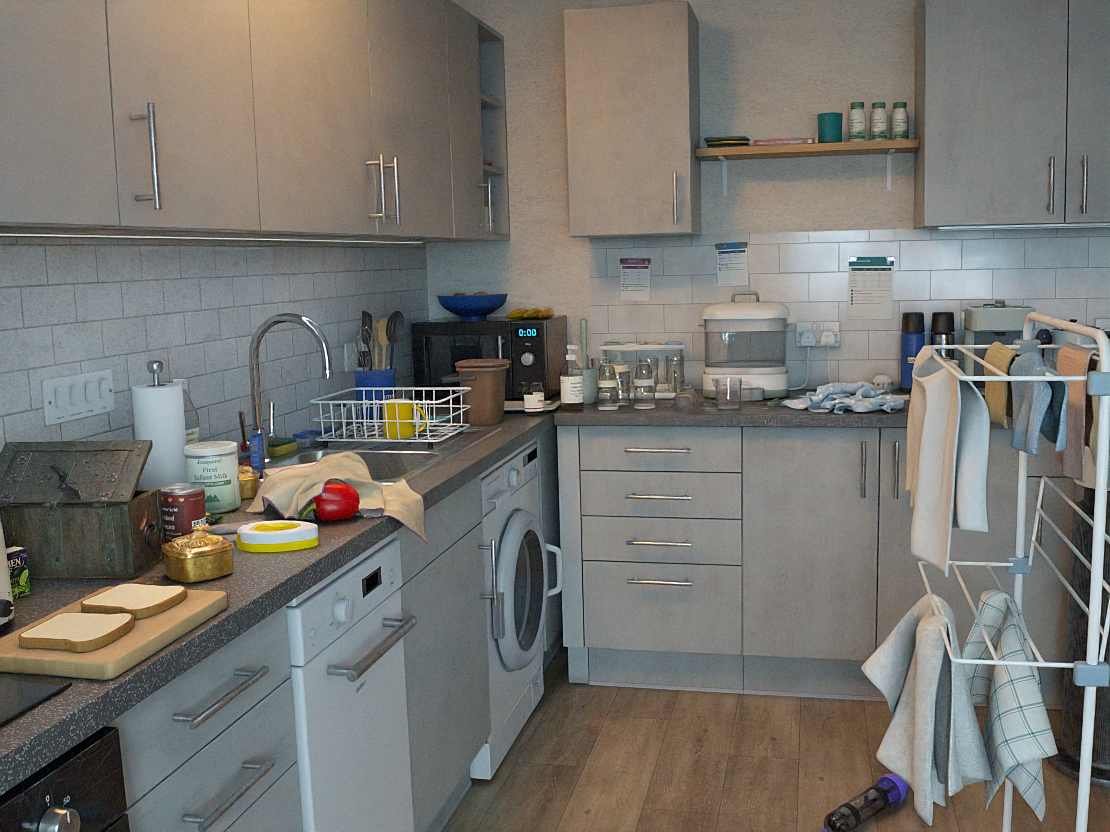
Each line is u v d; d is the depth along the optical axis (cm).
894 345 365.0
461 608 257.8
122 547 164.4
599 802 274.9
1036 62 313.4
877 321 365.1
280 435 288.8
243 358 269.5
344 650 189.3
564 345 382.9
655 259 379.0
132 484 165.1
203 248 251.1
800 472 321.3
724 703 334.3
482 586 274.4
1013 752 179.1
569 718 326.8
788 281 369.9
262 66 212.3
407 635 223.1
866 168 359.9
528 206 387.4
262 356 279.0
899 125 344.0
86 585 161.7
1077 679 155.6
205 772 147.5
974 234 354.2
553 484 350.0
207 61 192.5
